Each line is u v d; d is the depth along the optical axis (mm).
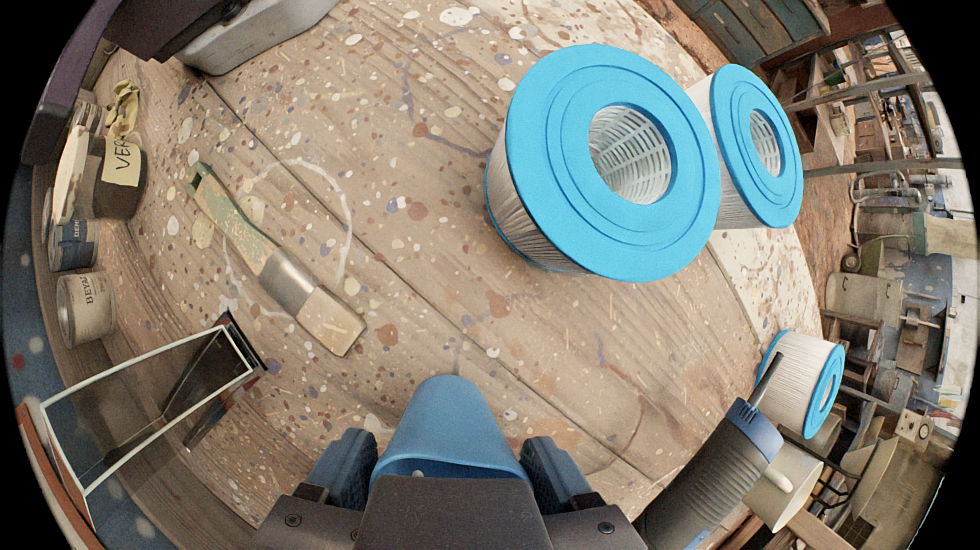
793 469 148
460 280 185
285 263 155
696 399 224
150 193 139
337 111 160
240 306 168
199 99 136
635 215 105
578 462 215
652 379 213
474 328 190
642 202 125
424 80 164
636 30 174
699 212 110
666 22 985
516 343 195
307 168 163
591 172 101
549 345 198
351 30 151
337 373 183
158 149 134
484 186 174
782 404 193
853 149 1360
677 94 102
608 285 198
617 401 211
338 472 78
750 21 674
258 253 153
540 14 165
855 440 634
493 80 170
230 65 130
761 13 572
